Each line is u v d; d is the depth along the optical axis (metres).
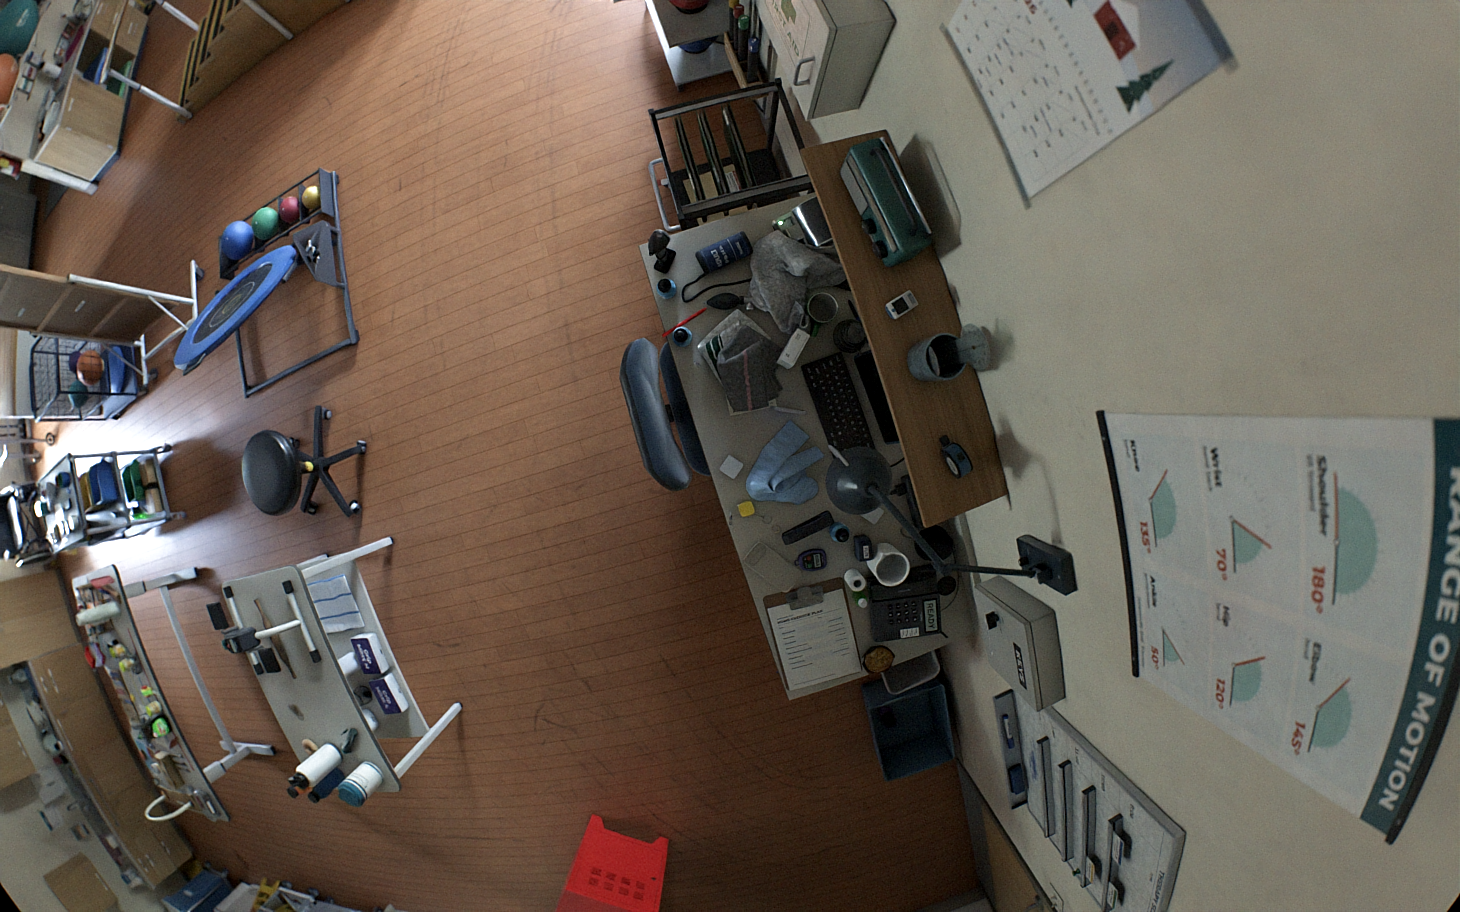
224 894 1.905
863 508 1.053
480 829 2.241
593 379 2.320
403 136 2.359
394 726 1.969
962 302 1.116
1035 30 0.558
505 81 2.366
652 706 2.274
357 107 2.366
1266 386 0.392
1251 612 0.434
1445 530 0.160
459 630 2.283
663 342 2.325
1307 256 0.302
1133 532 0.690
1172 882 0.510
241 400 2.316
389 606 2.285
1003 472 1.149
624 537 2.300
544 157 2.352
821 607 1.556
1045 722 1.105
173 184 2.362
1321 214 0.271
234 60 2.225
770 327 1.585
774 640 1.553
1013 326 0.932
